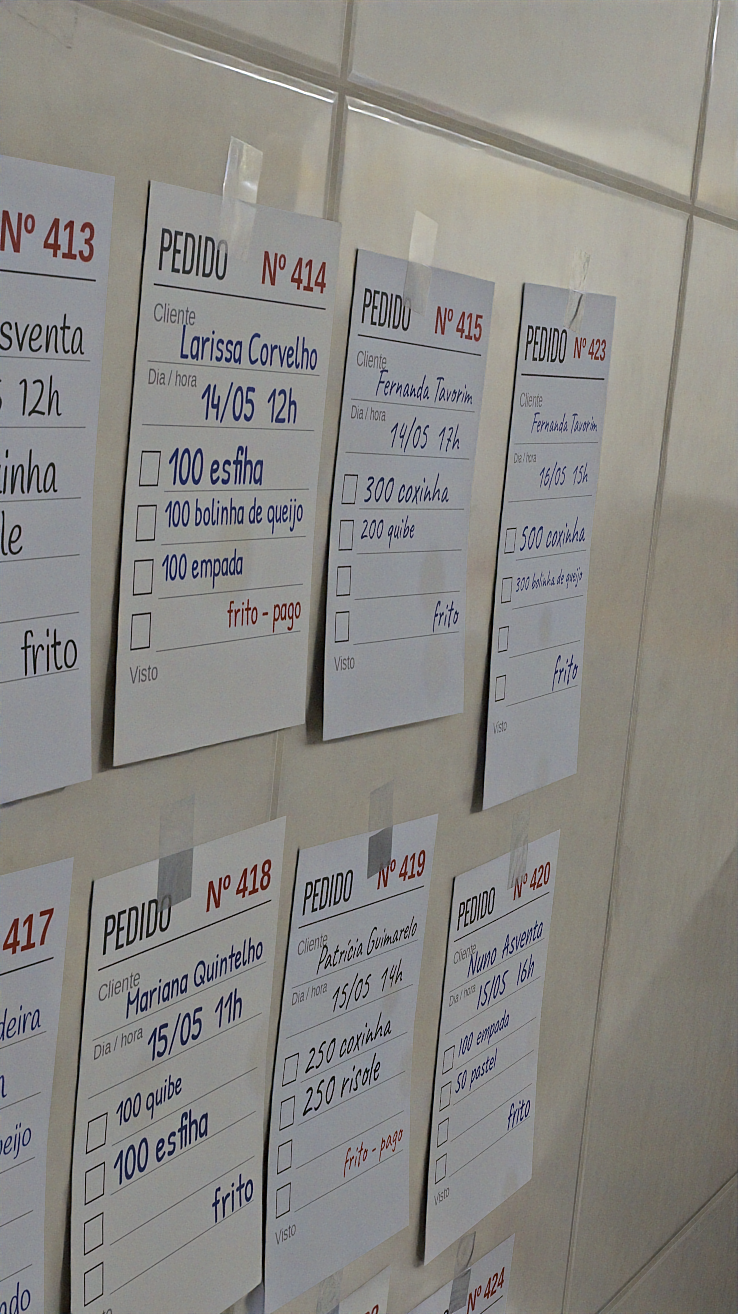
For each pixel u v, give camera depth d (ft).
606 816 3.040
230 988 2.086
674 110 2.870
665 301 2.948
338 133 2.038
